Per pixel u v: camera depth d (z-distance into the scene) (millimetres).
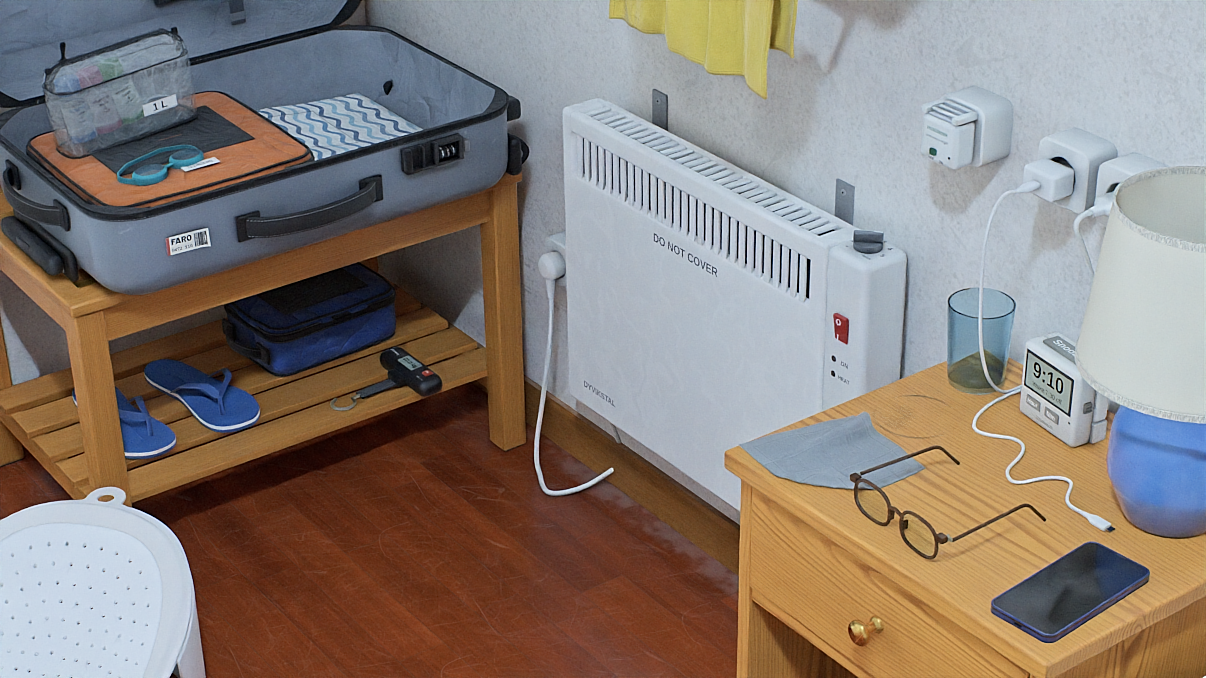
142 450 2950
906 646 2018
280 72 3118
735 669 2730
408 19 3247
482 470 3165
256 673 2738
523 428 3209
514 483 3132
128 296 2702
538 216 3099
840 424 2195
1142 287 1854
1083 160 2101
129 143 2821
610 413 2913
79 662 2570
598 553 2968
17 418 3065
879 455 2141
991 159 2234
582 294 2881
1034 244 2259
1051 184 2100
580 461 3183
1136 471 1966
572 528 3024
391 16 3289
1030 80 2191
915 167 2381
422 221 2958
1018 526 2025
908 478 2104
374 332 3223
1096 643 1869
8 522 2665
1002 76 2223
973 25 2236
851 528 2027
